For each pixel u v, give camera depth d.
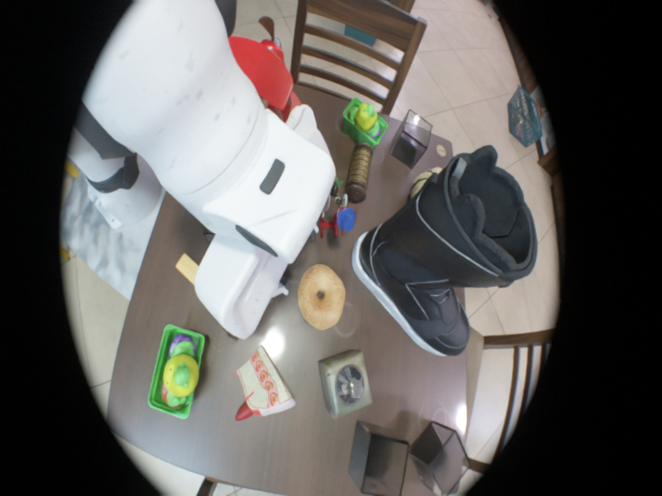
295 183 0.143
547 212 1.799
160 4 0.079
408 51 0.685
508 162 1.861
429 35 2.232
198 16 0.096
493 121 1.995
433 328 0.425
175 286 0.441
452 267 0.269
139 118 0.097
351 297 0.495
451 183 0.248
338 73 1.777
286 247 0.135
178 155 0.121
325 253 0.515
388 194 0.591
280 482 0.372
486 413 1.184
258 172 0.147
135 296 0.421
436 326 0.422
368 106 0.519
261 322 0.450
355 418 0.426
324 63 1.787
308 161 0.148
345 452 0.404
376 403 0.440
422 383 0.465
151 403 0.334
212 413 0.388
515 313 1.417
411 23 0.634
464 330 0.433
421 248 0.298
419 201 0.305
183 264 0.449
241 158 0.139
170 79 0.094
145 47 0.082
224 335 0.432
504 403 1.216
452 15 2.534
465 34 2.440
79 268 1.046
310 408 0.419
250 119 0.139
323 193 0.148
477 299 1.396
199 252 0.469
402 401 0.448
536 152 2.034
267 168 0.148
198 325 0.428
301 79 1.689
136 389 0.373
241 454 0.376
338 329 0.471
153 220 0.539
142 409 0.365
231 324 0.204
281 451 0.389
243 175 0.145
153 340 0.405
